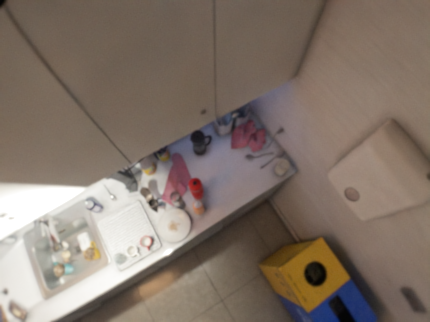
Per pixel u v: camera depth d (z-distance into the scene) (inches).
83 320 73.47
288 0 24.43
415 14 19.72
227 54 26.80
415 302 39.33
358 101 32.42
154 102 26.70
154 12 17.75
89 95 20.79
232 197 55.82
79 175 29.74
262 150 60.60
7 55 13.56
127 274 48.94
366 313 48.20
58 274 51.13
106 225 52.19
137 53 20.11
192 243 68.84
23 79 15.74
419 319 40.76
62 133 22.45
